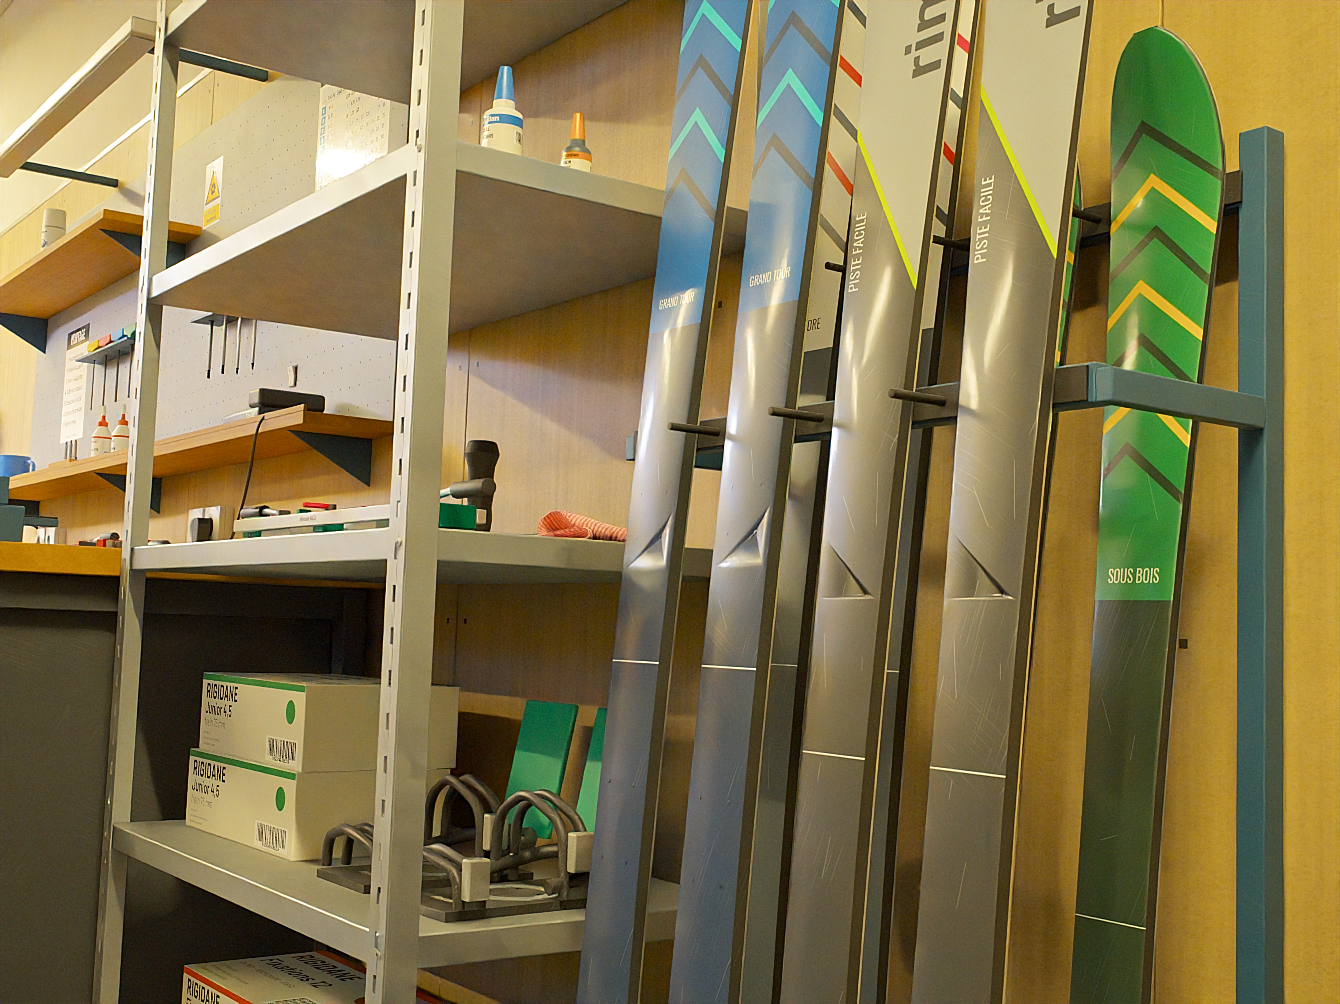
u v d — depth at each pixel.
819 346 1.564
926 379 1.430
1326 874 1.139
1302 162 1.201
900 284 1.236
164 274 2.100
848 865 1.167
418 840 1.427
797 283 1.340
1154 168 1.267
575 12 2.044
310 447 2.693
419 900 1.424
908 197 1.248
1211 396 1.136
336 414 2.398
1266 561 1.168
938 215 1.457
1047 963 1.340
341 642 2.409
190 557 1.924
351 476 2.596
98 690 2.222
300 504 2.764
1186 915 1.232
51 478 3.538
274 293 2.080
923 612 1.494
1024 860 1.369
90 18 4.226
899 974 1.481
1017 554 1.084
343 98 2.715
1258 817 1.155
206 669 2.317
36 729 2.169
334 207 1.643
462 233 1.726
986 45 1.208
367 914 1.515
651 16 1.964
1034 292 1.117
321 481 2.697
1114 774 1.192
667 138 1.913
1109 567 1.232
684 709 1.792
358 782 1.885
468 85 2.335
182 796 2.287
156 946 2.254
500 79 1.631
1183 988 1.229
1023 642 1.076
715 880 1.291
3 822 2.138
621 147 1.997
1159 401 1.099
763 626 1.301
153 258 2.186
